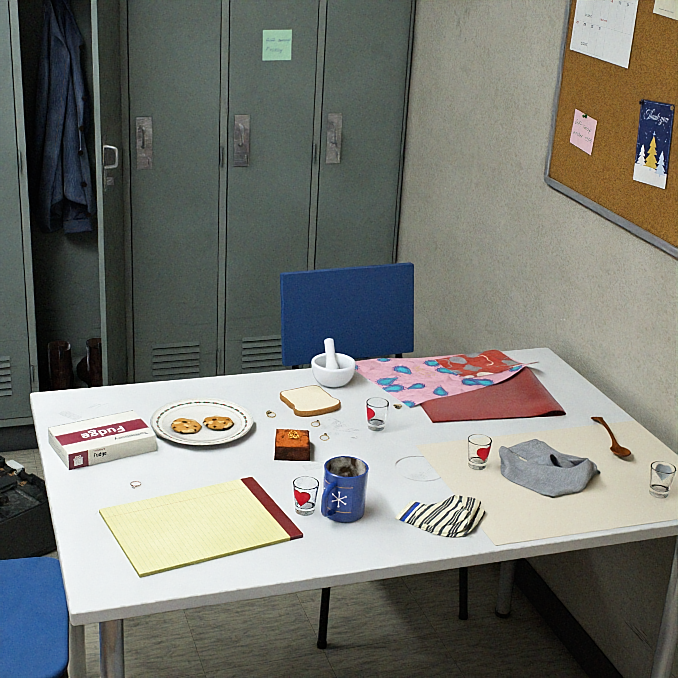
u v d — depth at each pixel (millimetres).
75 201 3706
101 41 3066
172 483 2140
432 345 3625
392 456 2282
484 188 3184
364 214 3758
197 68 3400
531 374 2627
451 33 3313
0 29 3187
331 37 3492
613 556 2683
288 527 2008
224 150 3526
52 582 2309
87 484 2121
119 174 3402
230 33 3391
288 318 2968
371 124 3643
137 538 1952
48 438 2250
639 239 2480
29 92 3709
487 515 2093
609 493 2190
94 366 3752
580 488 2185
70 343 4087
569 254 2768
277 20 3420
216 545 1945
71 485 2115
